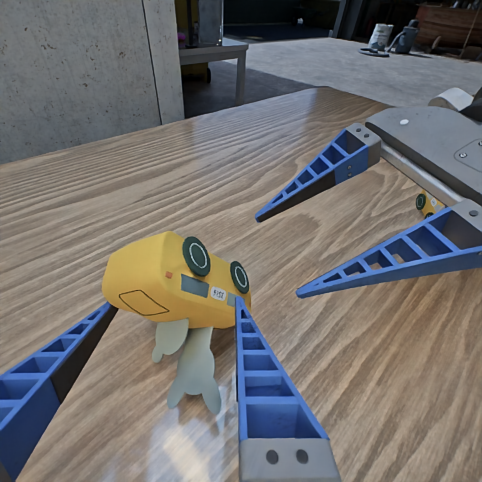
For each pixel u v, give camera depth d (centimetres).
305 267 35.7
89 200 43.4
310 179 23.1
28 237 36.7
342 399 24.4
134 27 63.3
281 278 34.1
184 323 18.1
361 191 50.2
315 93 96.2
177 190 46.9
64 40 56.3
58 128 64.8
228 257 36.2
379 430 22.8
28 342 26.4
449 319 31.2
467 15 633.9
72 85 61.7
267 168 54.5
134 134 62.4
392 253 17.6
